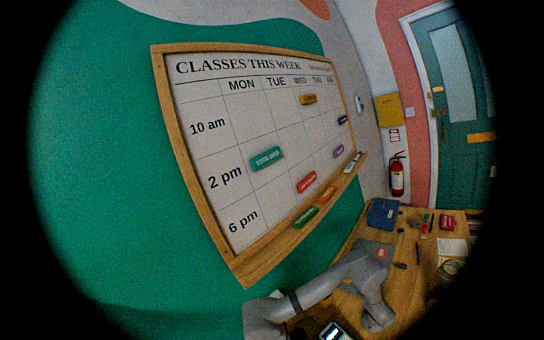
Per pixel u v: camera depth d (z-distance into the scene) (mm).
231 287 298
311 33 664
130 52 226
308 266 477
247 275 266
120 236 188
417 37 722
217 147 320
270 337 133
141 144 239
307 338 278
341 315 321
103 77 195
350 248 620
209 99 318
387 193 1332
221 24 363
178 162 261
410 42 775
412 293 256
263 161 370
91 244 149
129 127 227
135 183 224
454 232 330
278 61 463
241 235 327
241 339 272
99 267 146
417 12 620
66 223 127
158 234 233
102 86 194
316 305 401
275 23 502
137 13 227
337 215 618
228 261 289
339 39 927
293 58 514
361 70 1151
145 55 246
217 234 286
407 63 872
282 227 391
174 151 259
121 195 205
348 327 266
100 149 190
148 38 248
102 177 187
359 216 796
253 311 168
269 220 378
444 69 648
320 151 543
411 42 770
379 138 1244
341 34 992
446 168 789
